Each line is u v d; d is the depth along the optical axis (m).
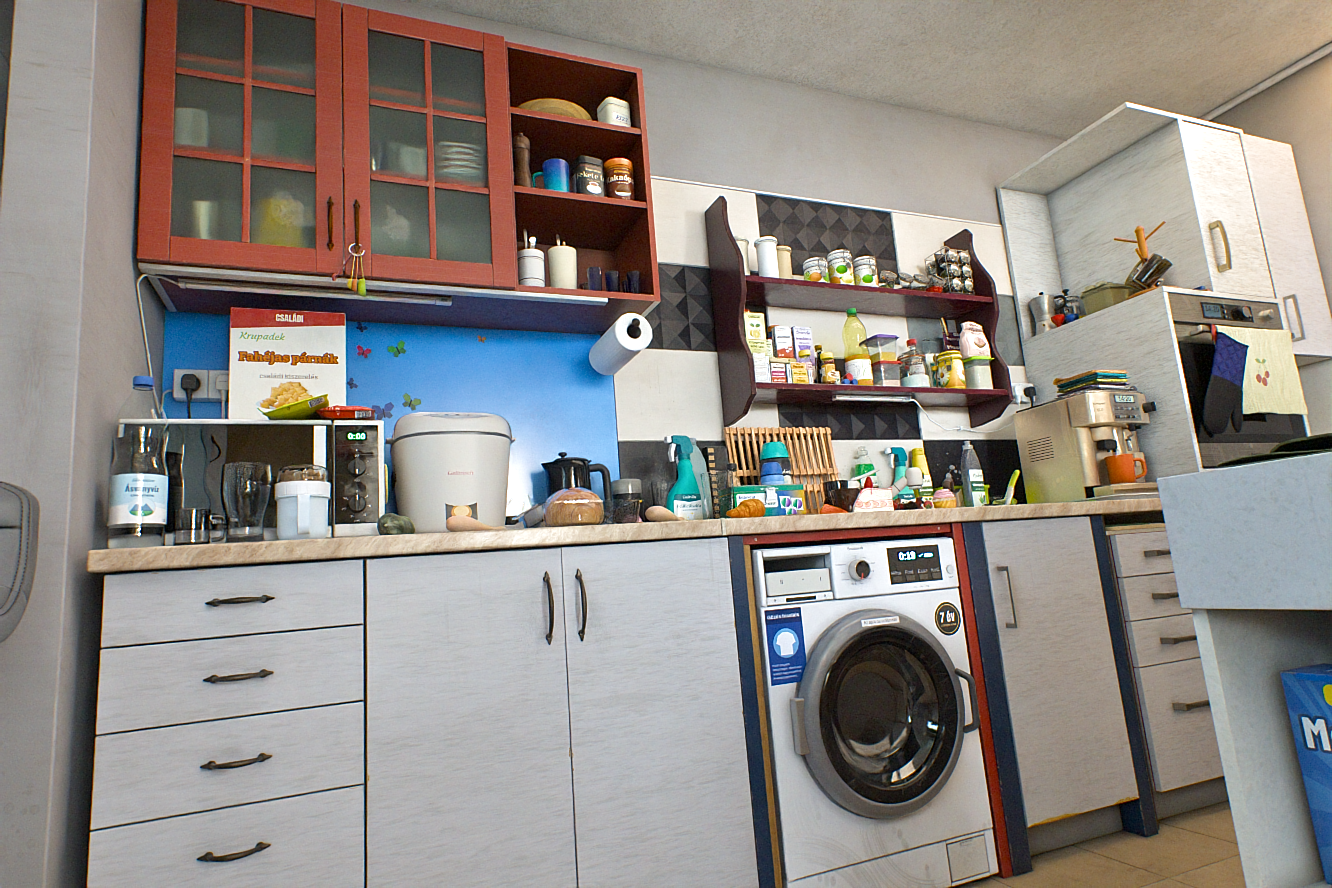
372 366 2.100
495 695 1.514
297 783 1.359
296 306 1.963
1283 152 3.030
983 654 2.000
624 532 1.662
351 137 1.866
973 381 2.748
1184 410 2.487
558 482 2.089
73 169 1.371
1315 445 0.963
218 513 1.538
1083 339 2.825
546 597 1.589
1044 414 2.626
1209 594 0.886
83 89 1.401
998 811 1.929
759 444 2.517
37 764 1.198
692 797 1.628
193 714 1.320
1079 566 2.189
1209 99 3.238
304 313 1.890
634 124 2.269
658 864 1.574
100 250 1.441
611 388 2.362
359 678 1.428
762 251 2.482
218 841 1.300
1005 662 2.021
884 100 3.051
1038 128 3.347
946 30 2.677
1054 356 2.941
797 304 2.646
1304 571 0.799
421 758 1.443
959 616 1.998
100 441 1.432
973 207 3.147
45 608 1.237
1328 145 2.953
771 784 1.724
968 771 1.918
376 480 1.662
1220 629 0.912
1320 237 2.976
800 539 1.867
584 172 2.143
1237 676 0.907
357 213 1.800
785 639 1.790
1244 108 3.225
